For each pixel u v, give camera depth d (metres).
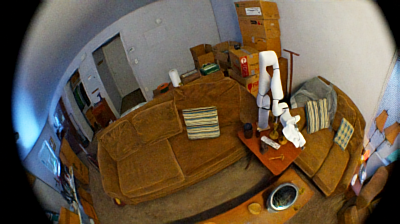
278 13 1.496
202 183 1.555
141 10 2.265
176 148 1.578
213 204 1.280
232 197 1.310
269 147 1.066
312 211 0.553
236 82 1.638
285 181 0.959
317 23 0.954
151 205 1.307
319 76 1.359
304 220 0.499
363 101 0.422
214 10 3.019
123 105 3.732
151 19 2.530
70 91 1.904
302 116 1.263
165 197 1.428
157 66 3.193
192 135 1.543
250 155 1.736
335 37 0.740
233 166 1.671
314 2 0.669
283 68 1.932
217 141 1.514
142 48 2.796
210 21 3.208
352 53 0.467
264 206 0.826
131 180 1.192
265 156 1.011
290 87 1.852
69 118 2.068
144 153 1.525
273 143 1.059
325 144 0.987
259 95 1.014
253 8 1.464
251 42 1.967
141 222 0.989
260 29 1.639
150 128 1.498
